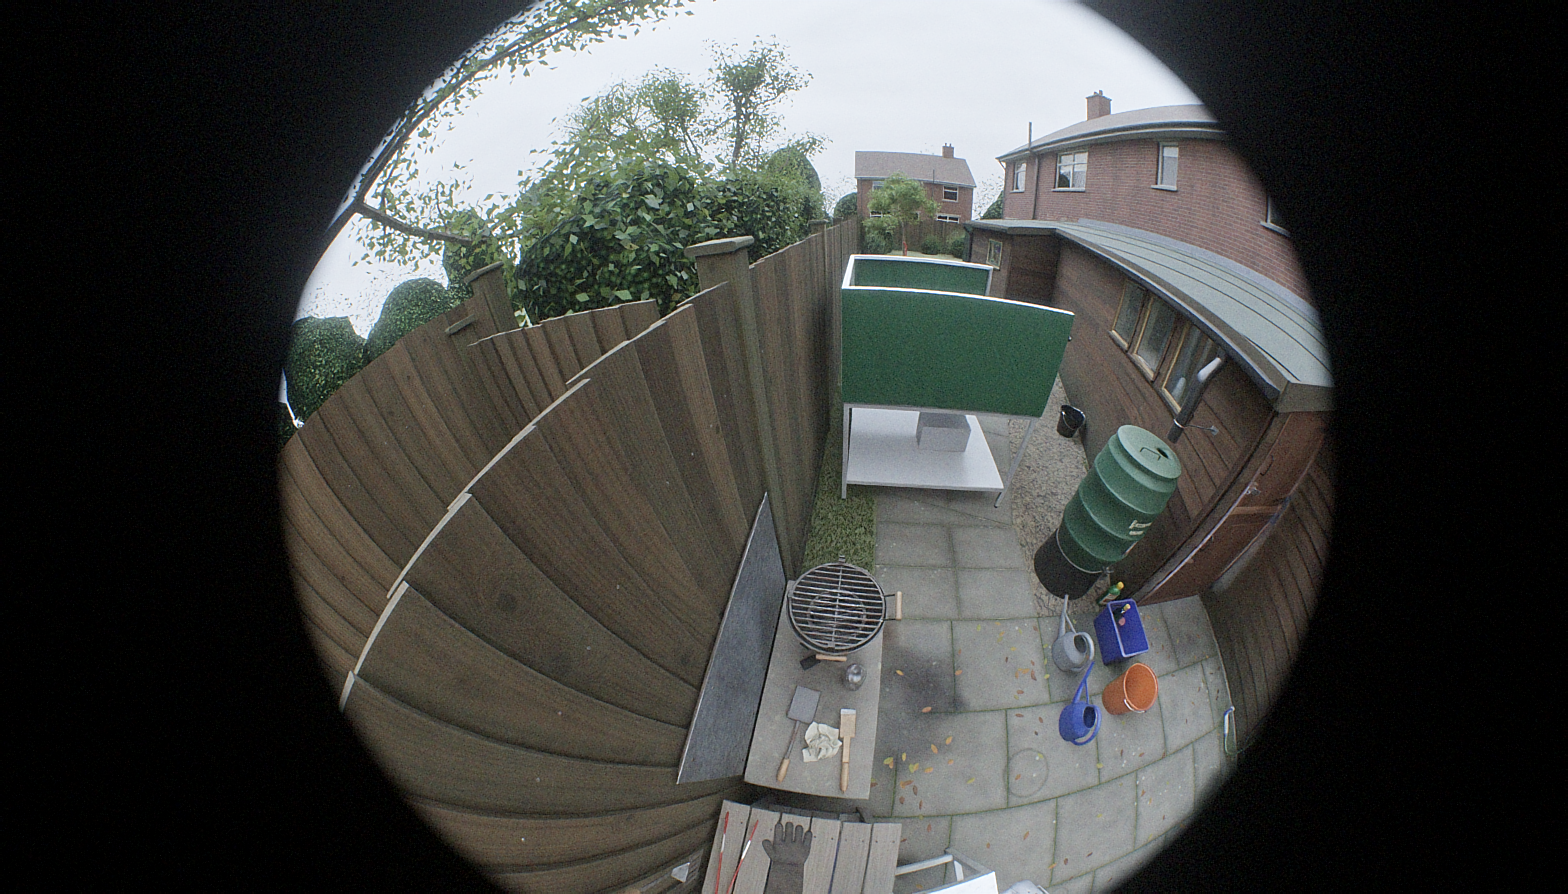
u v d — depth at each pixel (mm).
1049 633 1579
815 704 1082
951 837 832
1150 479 1076
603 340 713
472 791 107
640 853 295
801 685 1150
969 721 1295
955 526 2297
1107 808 655
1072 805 765
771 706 1084
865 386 1887
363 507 418
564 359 760
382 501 495
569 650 303
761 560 1066
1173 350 1359
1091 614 1598
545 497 288
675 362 529
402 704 86
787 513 1558
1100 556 1403
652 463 497
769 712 1066
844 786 815
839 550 2174
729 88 4105
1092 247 2511
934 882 649
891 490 2615
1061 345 1479
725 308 712
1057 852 577
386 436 508
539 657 259
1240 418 741
